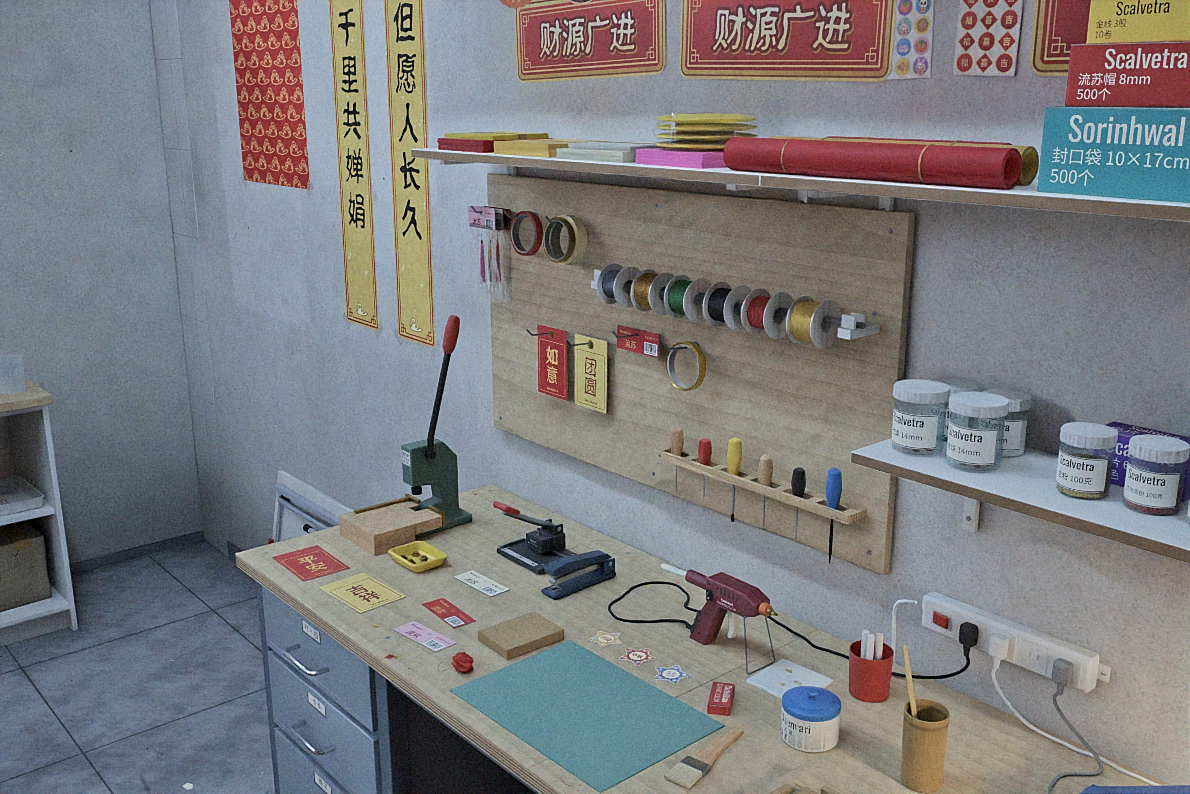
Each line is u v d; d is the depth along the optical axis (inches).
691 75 78.86
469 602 82.25
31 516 138.97
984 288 64.57
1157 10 48.69
